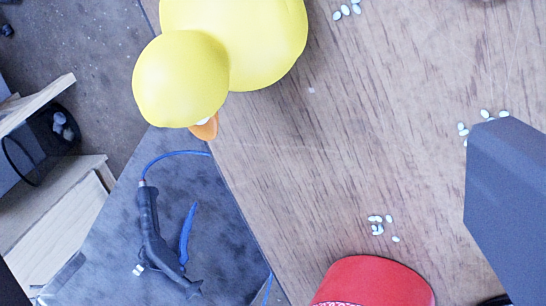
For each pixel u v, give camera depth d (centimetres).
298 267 32.4
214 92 17.3
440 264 25.7
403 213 24.7
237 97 25.4
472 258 24.2
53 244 156.2
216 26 18.3
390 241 26.5
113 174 189.0
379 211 25.5
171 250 58.1
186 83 16.5
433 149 21.4
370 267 26.9
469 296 26.1
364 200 25.5
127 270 56.2
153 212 59.6
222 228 66.9
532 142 5.6
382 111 21.5
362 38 19.8
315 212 28.0
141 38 132.9
